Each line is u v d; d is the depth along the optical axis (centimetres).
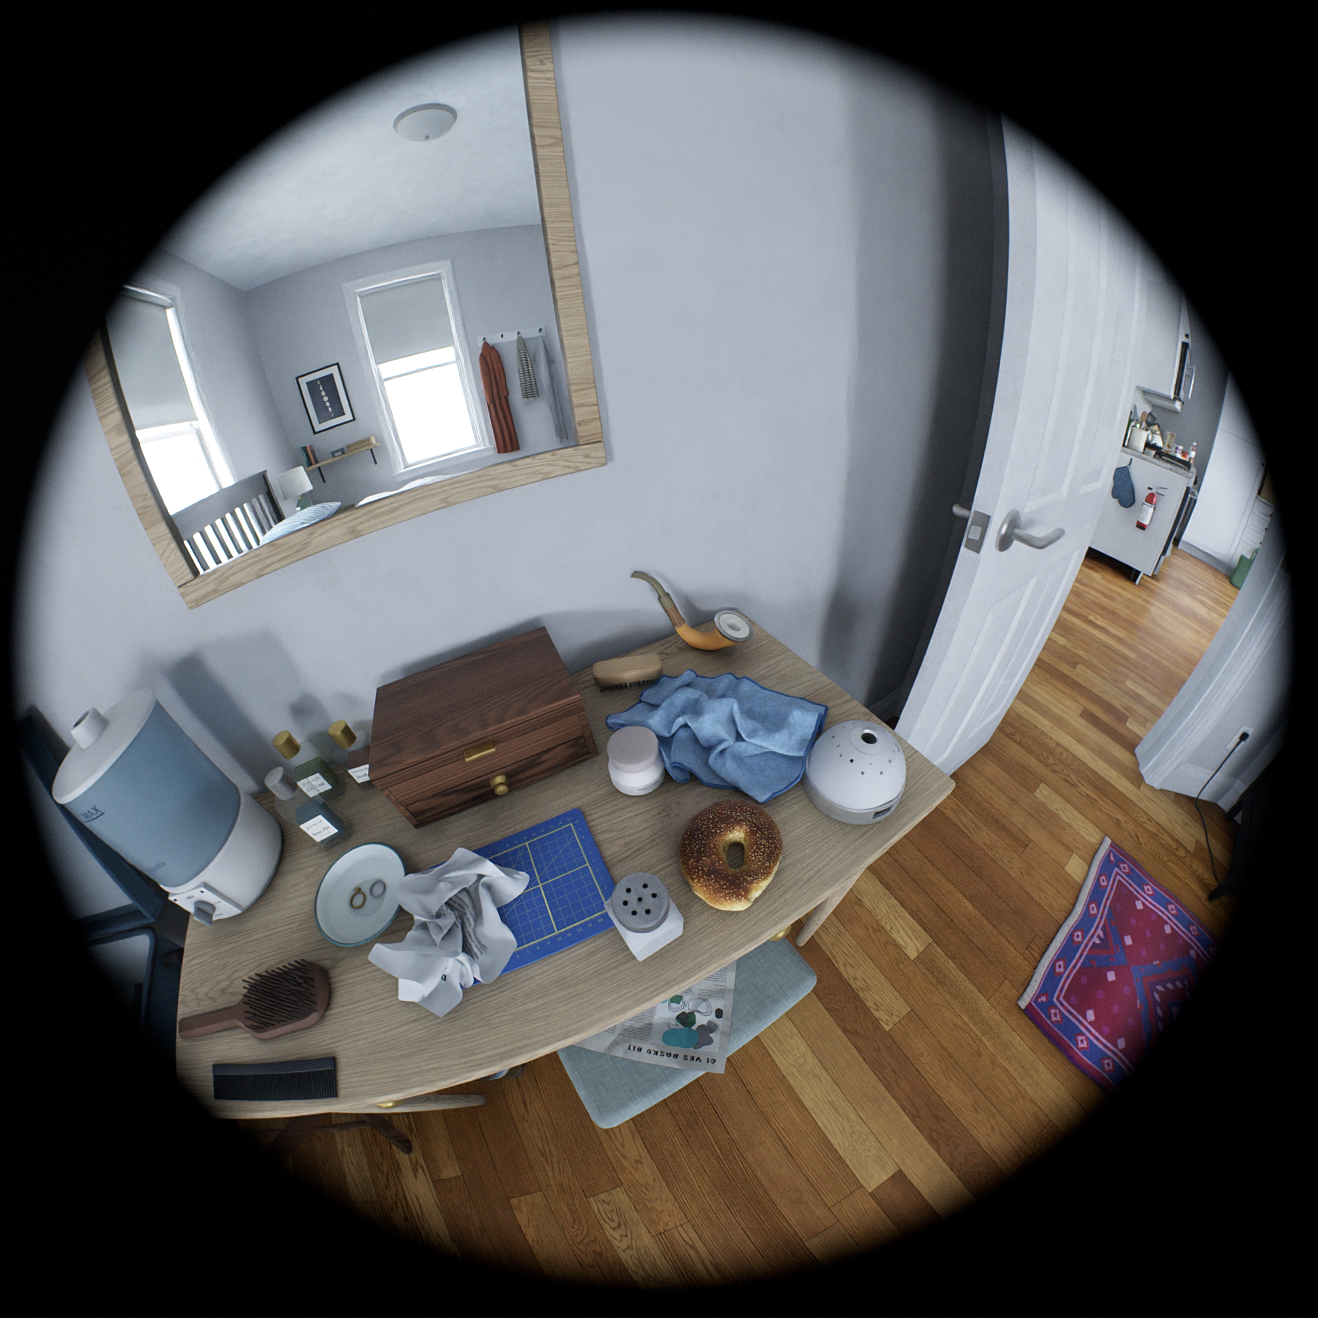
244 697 39.4
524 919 31.9
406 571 43.3
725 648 60.9
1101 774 99.7
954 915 81.3
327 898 31.7
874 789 34.2
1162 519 160.2
